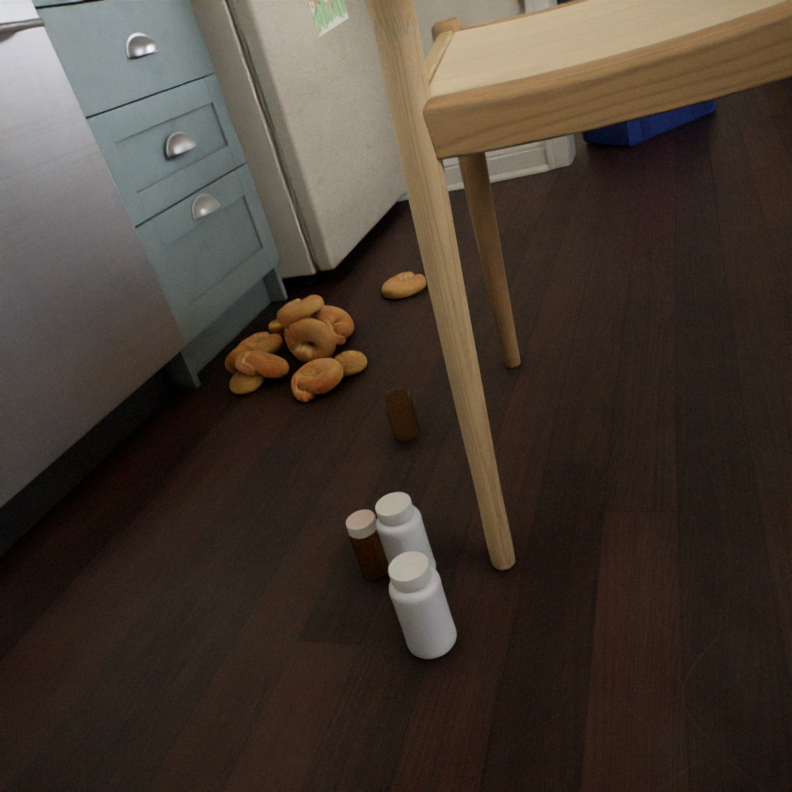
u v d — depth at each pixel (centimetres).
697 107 240.3
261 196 190.6
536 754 66.5
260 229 184.9
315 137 190.3
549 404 115.8
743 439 96.3
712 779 61.1
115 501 126.4
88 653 94.5
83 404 127.3
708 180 186.7
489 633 79.4
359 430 124.8
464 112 68.5
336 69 204.9
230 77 177.2
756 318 122.0
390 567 76.6
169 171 156.0
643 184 198.5
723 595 76.0
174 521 115.8
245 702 80.5
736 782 60.6
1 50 119.1
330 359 141.9
